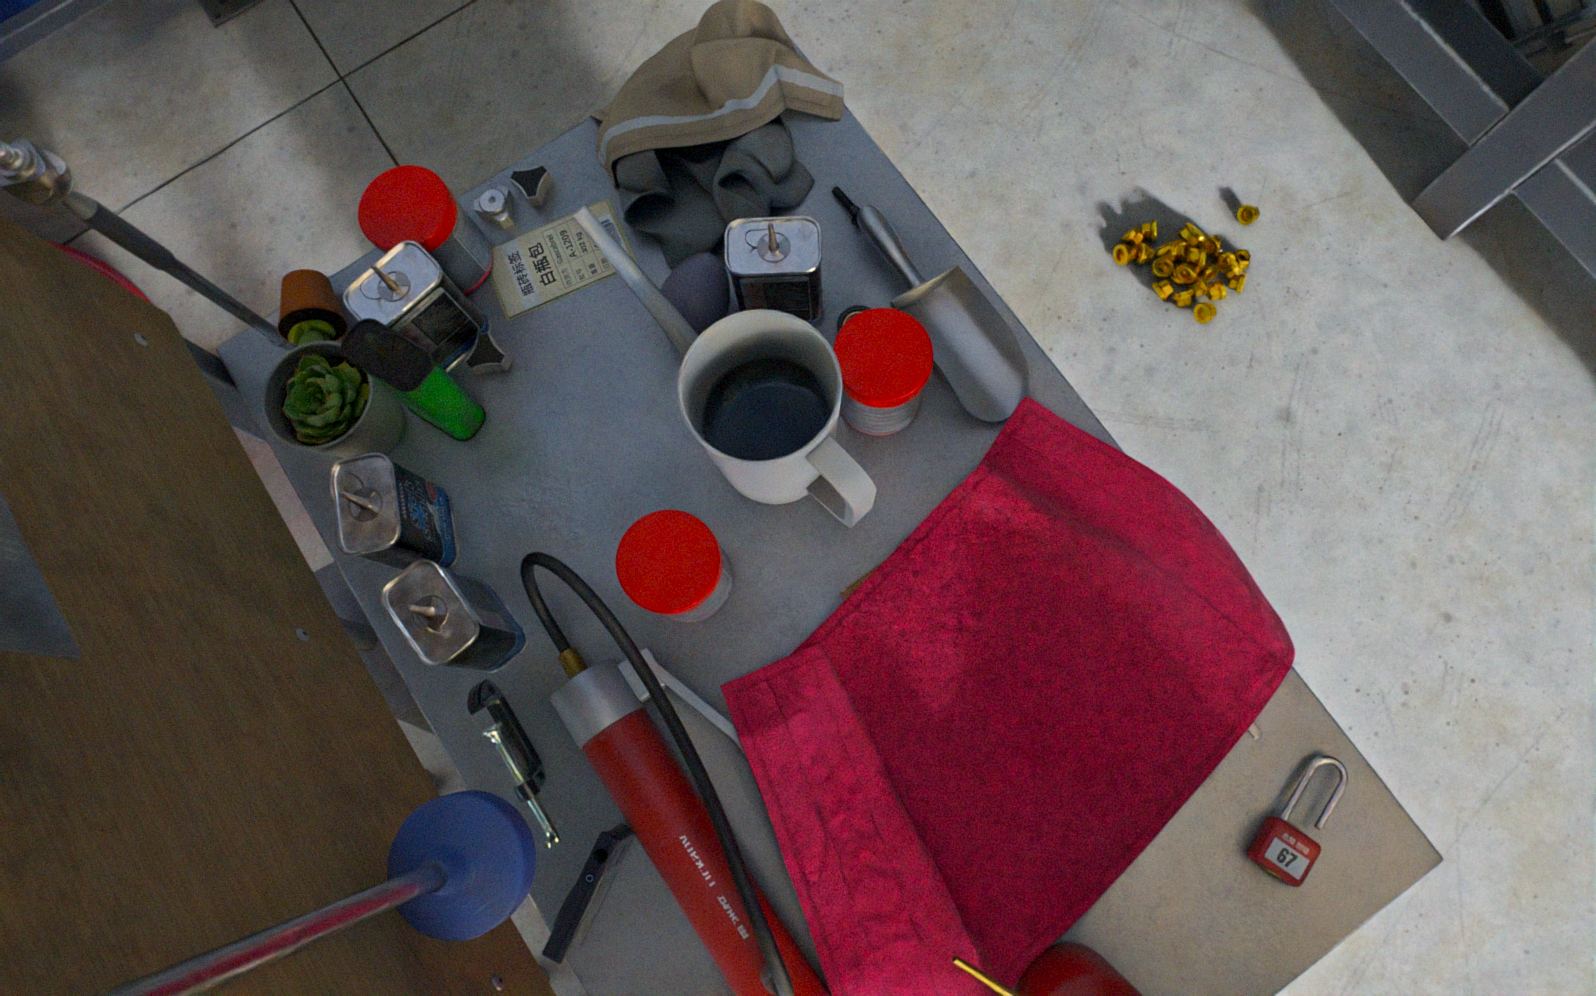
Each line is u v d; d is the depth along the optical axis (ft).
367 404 2.315
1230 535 5.243
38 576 1.063
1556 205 4.845
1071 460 2.503
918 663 2.383
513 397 2.588
